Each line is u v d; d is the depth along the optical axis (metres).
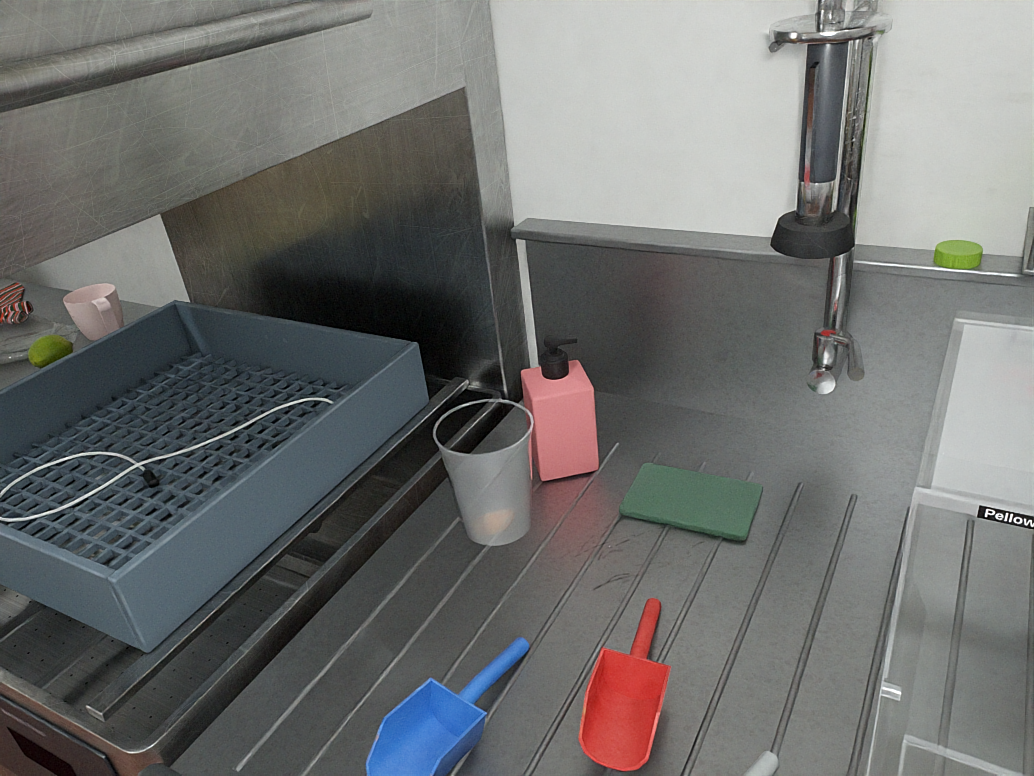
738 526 0.924
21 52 0.547
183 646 0.838
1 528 0.864
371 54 0.838
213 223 1.351
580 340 1.192
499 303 1.155
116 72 0.566
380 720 0.762
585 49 0.991
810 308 0.998
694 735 0.715
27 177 0.563
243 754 0.747
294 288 1.333
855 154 0.832
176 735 0.767
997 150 0.836
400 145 1.087
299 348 1.254
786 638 0.794
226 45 0.639
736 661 0.777
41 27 0.555
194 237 1.393
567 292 1.161
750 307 1.035
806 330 1.014
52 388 1.200
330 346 1.216
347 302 1.288
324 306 1.319
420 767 0.701
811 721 0.715
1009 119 0.818
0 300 1.719
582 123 1.040
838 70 0.644
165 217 1.404
